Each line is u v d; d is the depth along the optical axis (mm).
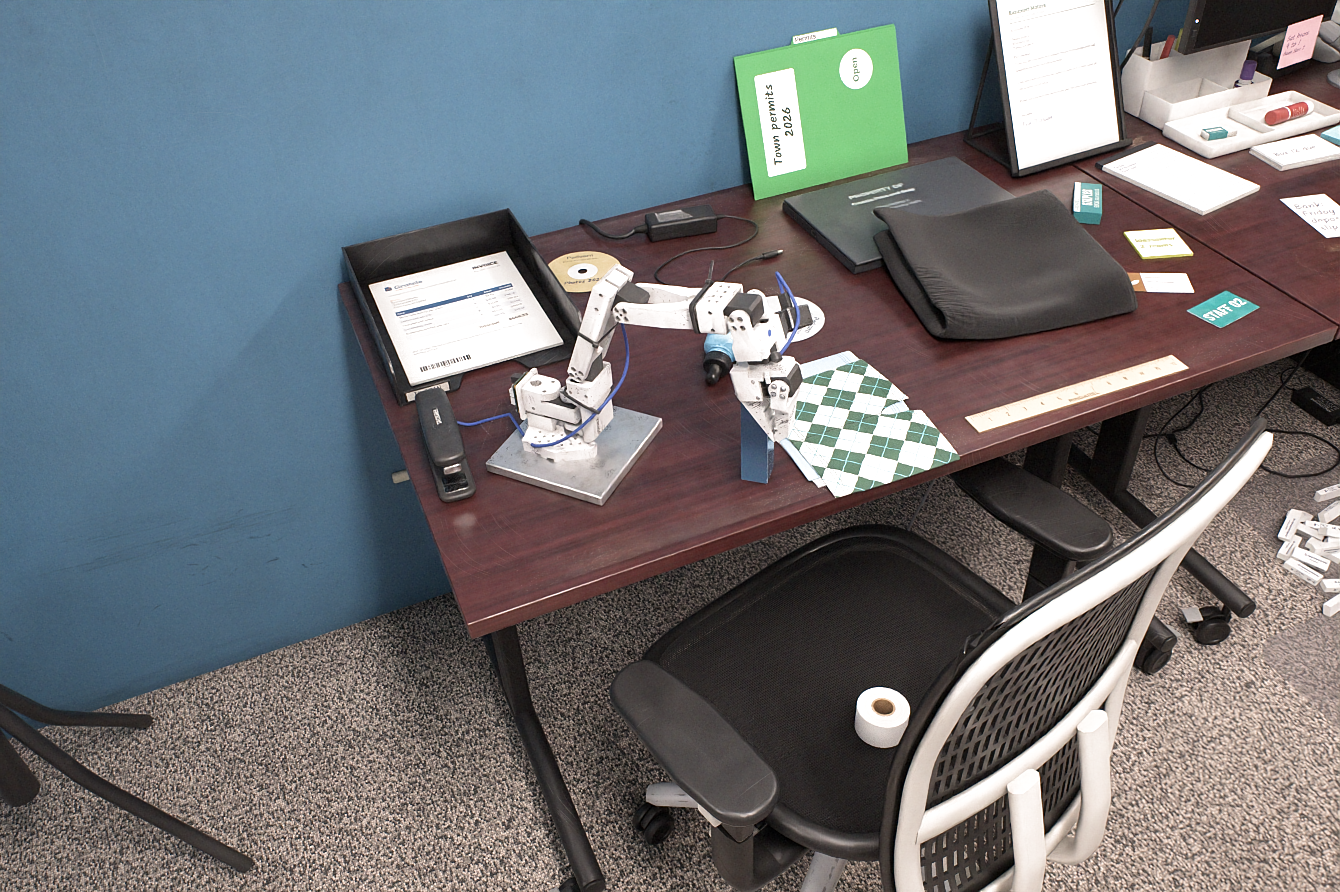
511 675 1752
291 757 1920
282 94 1523
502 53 1613
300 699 2015
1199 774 1816
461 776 1875
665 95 1758
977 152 1944
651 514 1273
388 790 1861
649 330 1562
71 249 1531
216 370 1723
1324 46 2162
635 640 2086
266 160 1567
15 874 1772
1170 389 1423
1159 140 1949
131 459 1754
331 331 1764
